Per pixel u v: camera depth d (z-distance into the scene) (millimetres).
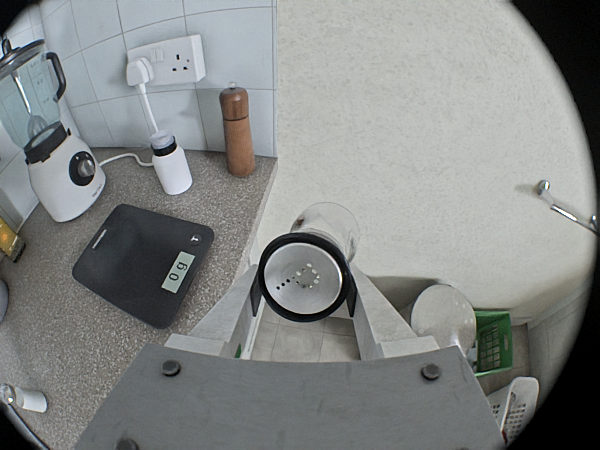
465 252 566
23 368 189
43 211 416
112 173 483
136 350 251
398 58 275
